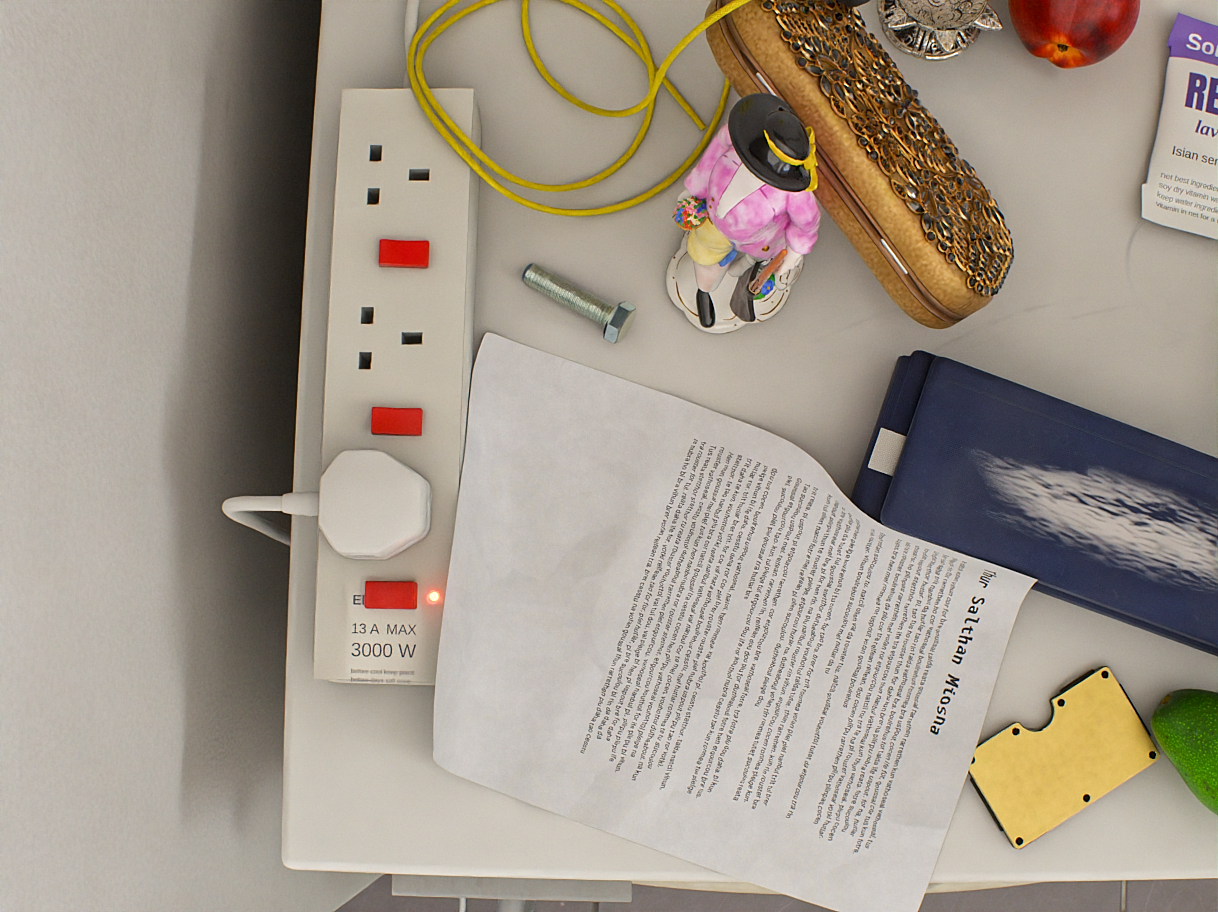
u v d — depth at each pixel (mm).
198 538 801
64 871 605
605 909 1700
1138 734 737
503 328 773
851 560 755
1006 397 721
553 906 1701
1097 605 730
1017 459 717
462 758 740
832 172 679
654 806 742
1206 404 763
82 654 630
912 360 736
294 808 744
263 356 932
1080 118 783
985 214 735
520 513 761
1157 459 716
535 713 748
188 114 762
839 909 736
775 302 764
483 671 749
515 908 1045
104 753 656
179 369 762
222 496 846
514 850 741
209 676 823
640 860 739
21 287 559
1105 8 726
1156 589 708
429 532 728
